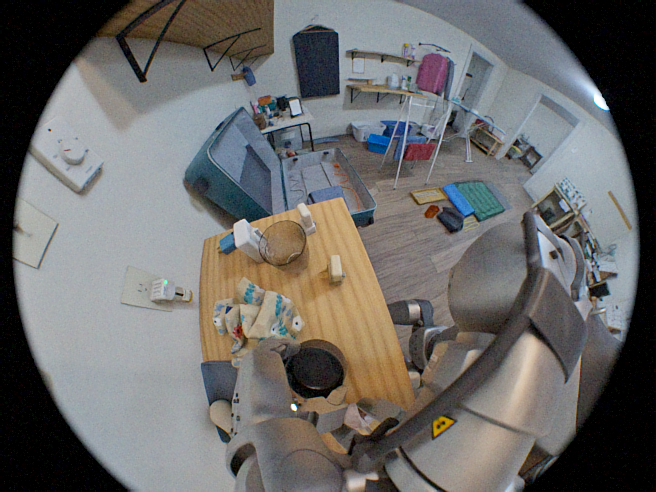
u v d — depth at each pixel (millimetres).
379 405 125
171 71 150
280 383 79
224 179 344
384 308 269
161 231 222
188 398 139
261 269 323
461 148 2174
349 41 906
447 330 234
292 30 699
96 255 73
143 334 123
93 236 69
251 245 259
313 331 260
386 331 249
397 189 1582
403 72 1303
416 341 341
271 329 222
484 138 2194
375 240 1307
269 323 210
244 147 684
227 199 408
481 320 50
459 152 2076
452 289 76
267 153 865
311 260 326
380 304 273
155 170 201
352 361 229
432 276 1113
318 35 770
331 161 1070
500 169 1905
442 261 1162
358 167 1796
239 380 79
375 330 252
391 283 1126
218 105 492
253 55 755
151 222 196
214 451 94
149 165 182
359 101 1771
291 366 214
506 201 1457
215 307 242
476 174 1752
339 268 238
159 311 174
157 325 158
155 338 143
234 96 698
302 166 1043
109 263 95
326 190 851
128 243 137
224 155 489
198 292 303
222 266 333
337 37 812
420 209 1437
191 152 336
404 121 2168
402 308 447
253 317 218
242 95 874
